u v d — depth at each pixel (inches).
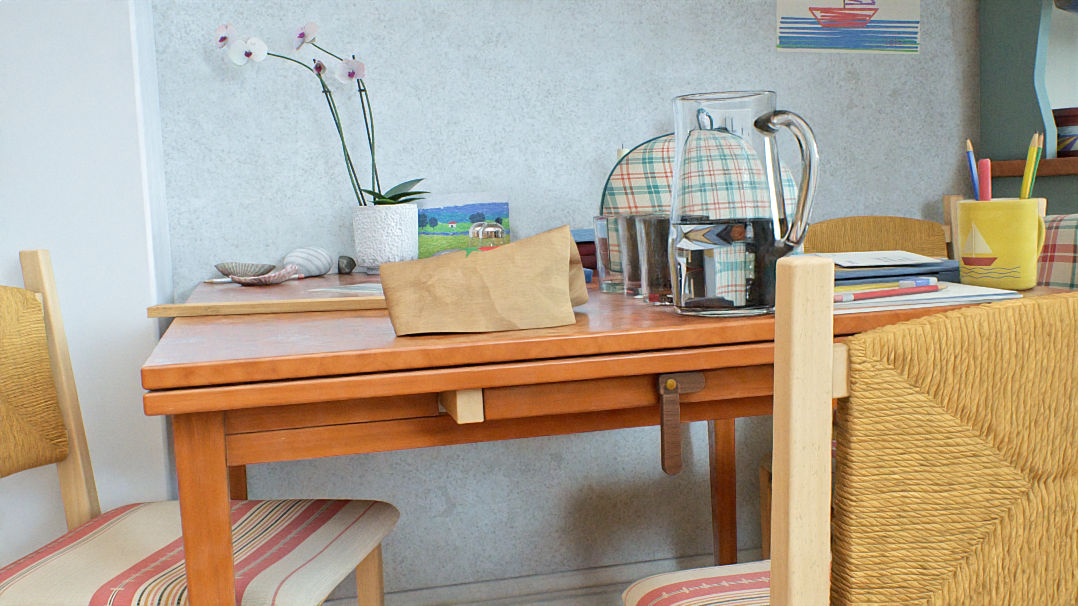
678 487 88.77
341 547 51.90
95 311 65.30
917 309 44.65
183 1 77.86
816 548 29.49
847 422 29.38
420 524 84.42
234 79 79.01
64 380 61.71
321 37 80.09
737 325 42.97
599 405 42.99
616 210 65.60
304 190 80.65
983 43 89.91
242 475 75.35
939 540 29.66
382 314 51.43
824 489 29.24
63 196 64.43
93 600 46.66
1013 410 29.02
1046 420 29.21
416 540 84.45
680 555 89.26
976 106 91.95
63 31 63.76
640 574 87.85
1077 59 92.02
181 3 77.84
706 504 89.41
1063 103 92.05
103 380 65.69
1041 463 29.48
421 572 84.72
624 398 43.19
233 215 79.70
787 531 29.40
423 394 44.69
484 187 83.51
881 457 29.26
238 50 74.73
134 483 66.52
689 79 86.37
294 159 80.33
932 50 90.69
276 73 79.60
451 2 81.92
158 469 66.76
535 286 44.02
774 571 30.41
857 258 56.86
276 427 43.52
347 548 52.06
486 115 83.13
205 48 78.42
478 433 45.31
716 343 42.89
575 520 87.10
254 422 43.32
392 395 40.34
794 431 28.83
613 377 43.04
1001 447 29.33
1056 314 28.68
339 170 81.09
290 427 43.64
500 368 41.06
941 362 28.65
